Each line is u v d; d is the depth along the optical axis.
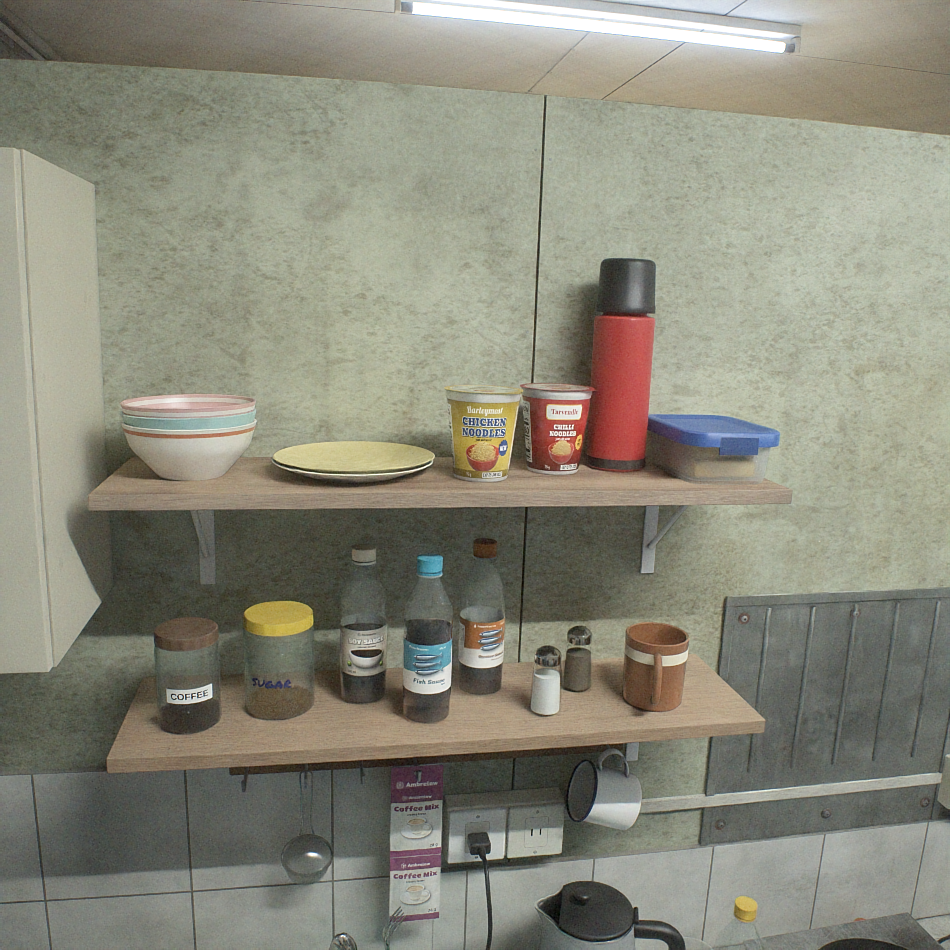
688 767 1.296
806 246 1.159
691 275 1.137
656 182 1.103
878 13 2.331
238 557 1.103
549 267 1.100
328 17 2.578
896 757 1.360
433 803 1.156
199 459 0.904
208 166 1.001
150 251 1.008
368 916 1.235
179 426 0.880
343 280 1.057
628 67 3.015
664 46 2.750
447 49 2.880
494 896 1.267
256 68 3.186
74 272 0.903
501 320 1.103
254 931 1.206
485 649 1.078
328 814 1.189
